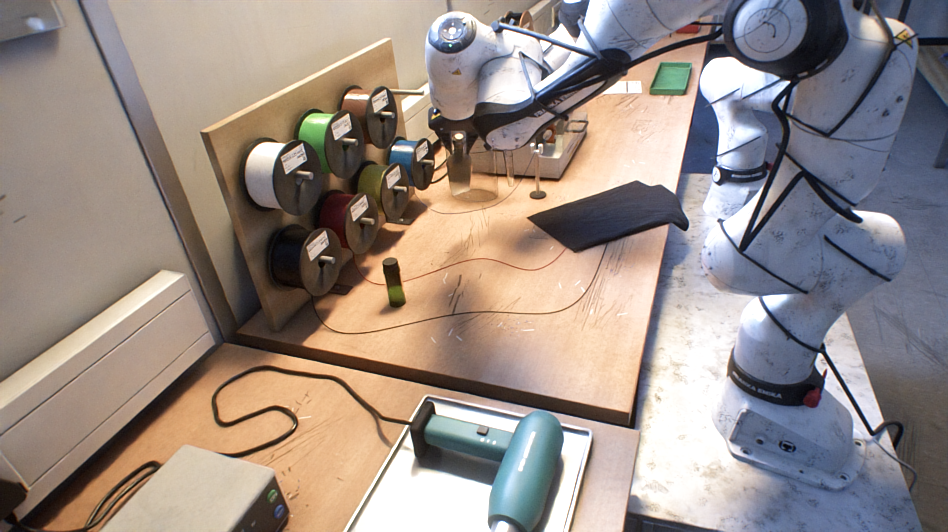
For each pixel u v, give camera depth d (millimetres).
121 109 879
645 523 876
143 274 949
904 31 610
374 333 1104
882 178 3257
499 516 703
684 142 1745
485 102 856
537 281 1206
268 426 930
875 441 931
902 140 3644
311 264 1065
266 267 1072
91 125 840
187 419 957
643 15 704
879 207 3002
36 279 798
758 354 865
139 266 941
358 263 1316
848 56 617
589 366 988
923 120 3873
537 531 744
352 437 898
